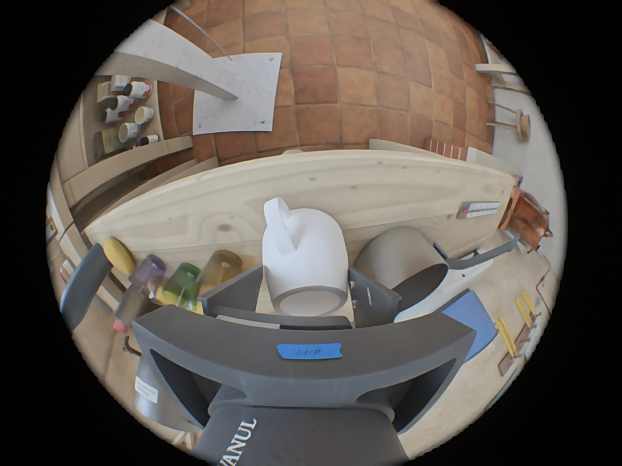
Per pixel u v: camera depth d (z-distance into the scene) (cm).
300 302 10.7
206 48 36.3
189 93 52.7
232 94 52.1
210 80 31.0
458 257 25.5
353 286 10.1
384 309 5.7
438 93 58.0
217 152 77.8
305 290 9.5
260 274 11.5
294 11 28.1
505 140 53.4
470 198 16.1
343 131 78.6
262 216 15.1
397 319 34.4
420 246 13.7
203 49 36.4
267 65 51.8
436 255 12.6
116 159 22.5
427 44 33.0
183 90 50.0
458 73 40.9
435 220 17.7
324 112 71.8
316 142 81.6
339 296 10.4
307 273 9.9
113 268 18.6
